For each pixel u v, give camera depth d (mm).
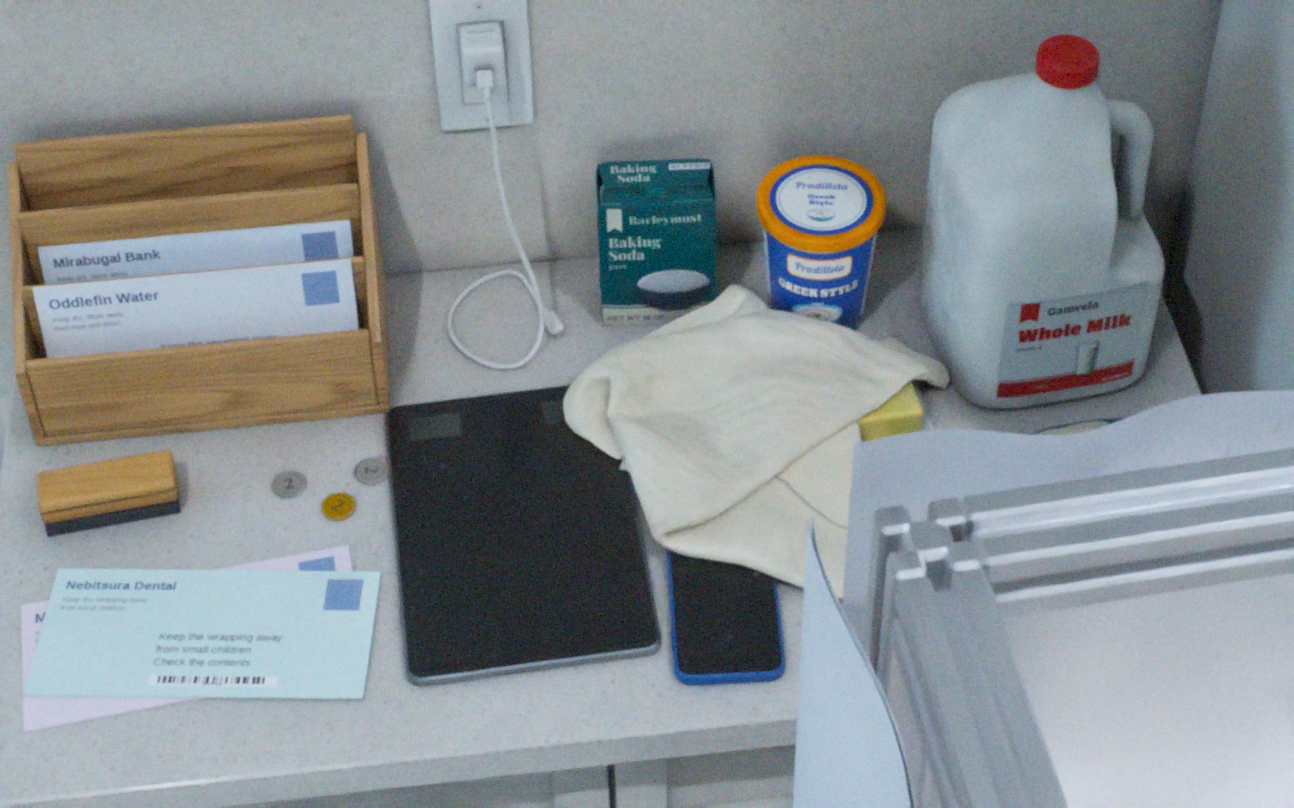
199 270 1603
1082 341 1575
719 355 1606
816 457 1548
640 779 1501
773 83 1646
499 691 1442
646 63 1619
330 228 1598
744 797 1545
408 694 1440
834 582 1490
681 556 1507
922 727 459
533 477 1561
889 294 1703
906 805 434
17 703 1437
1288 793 610
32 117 1582
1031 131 1502
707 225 1616
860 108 1672
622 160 1677
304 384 1588
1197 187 1739
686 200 1606
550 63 1608
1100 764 597
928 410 1617
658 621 1481
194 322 1578
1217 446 516
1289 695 580
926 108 1680
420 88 1608
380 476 1571
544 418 1601
